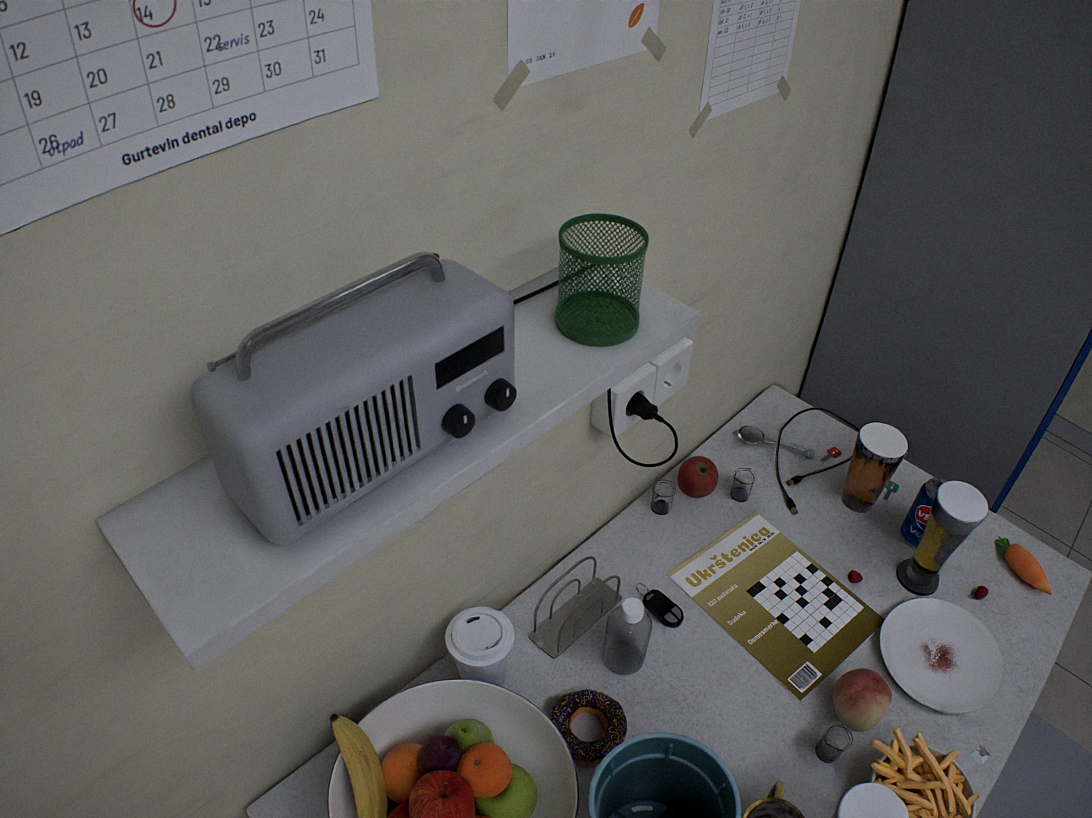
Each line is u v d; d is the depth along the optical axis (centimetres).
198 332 54.8
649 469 130.8
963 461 148.5
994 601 113.8
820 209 130.7
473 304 56.5
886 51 119.8
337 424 51.1
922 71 118.6
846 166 130.3
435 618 102.3
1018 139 112.3
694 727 99.2
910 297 141.1
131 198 46.0
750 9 85.1
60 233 43.5
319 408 48.8
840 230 143.4
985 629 107.8
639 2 71.1
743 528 124.7
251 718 82.8
